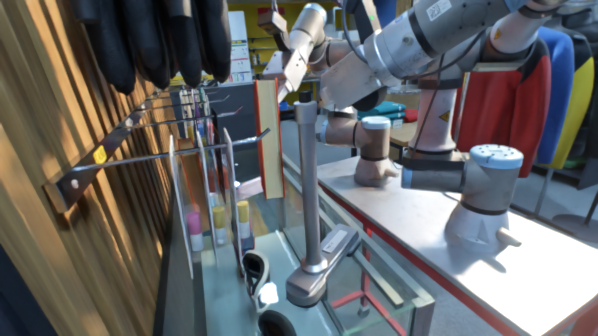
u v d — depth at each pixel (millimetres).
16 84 242
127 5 239
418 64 319
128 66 278
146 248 546
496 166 527
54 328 257
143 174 624
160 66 284
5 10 249
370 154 873
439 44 292
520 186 2777
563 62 1230
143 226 537
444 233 652
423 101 550
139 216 524
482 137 1415
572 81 1250
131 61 296
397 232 668
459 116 1461
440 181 573
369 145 863
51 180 254
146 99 795
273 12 534
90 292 312
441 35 284
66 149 304
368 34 341
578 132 1504
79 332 266
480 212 575
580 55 1309
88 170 319
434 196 811
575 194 2571
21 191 219
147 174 663
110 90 522
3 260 219
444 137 555
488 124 1372
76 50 400
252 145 3283
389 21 5352
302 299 447
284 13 5962
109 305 327
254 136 3231
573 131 1381
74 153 321
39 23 304
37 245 226
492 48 461
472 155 562
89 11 212
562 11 2907
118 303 352
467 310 1549
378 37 326
